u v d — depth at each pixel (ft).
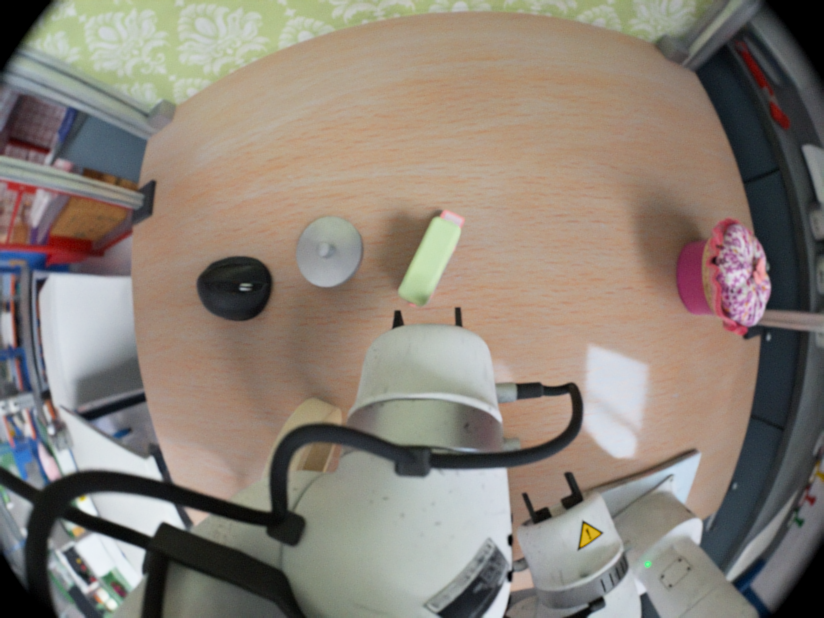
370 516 0.254
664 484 0.706
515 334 0.826
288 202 0.895
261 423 0.950
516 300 0.821
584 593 0.331
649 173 0.730
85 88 0.376
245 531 0.218
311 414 0.677
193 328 0.974
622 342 0.780
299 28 0.779
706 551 0.733
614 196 0.759
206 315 0.961
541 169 0.789
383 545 0.226
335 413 0.783
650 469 0.771
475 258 0.831
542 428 0.826
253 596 0.168
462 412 0.342
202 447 1.008
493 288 0.828
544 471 0.830
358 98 0.849
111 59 0.386
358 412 0.378
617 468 0.793
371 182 0.857
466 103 0.805
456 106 0.810
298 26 0.765
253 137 0.906
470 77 0.796
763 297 0.395
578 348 0.802
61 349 1.854
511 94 0.783
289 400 0.927
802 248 0.372
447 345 0.464
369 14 0.775
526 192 0.800
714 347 0.715
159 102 0.857
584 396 0.805
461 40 0.787
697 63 0.526
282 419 0.936
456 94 0.807
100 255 4.132
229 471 0.993
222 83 0.924
